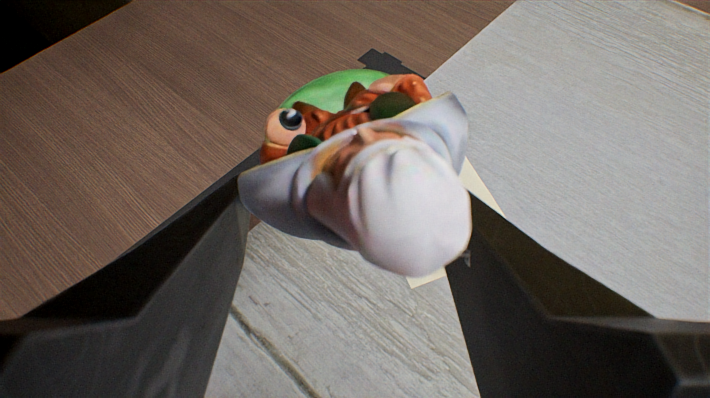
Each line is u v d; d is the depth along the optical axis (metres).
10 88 0.416
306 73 0.416
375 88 0.116
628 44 0.421
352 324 0.292
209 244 0.098
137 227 0.336
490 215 0.104
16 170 0.367
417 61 0.420
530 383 0.081
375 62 0.420
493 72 0.407
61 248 0.329
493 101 0.389
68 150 0.376
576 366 0.068
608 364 0.061
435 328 0.289
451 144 0.082
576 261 0.310
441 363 0.278
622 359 0.058
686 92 0.388
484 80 0.402
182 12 0.467
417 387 0.271
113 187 0.355
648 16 0.441
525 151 0.360
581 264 0.309
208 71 0.420
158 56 0.433
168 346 0.084
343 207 0.061
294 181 0.080
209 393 0.272
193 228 0.097
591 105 0.383
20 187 0.358
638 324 0.063
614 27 0.434
